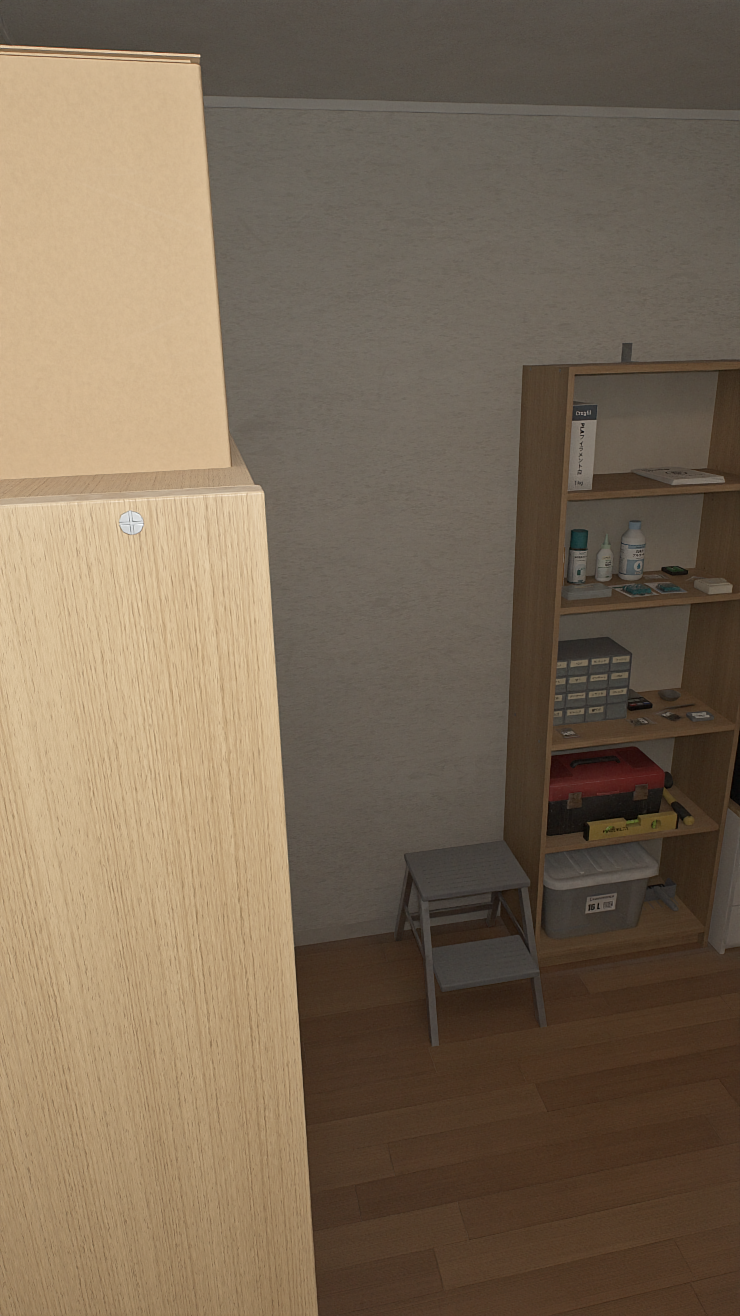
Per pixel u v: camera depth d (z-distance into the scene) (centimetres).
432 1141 204.9
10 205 32.6
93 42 154.1
